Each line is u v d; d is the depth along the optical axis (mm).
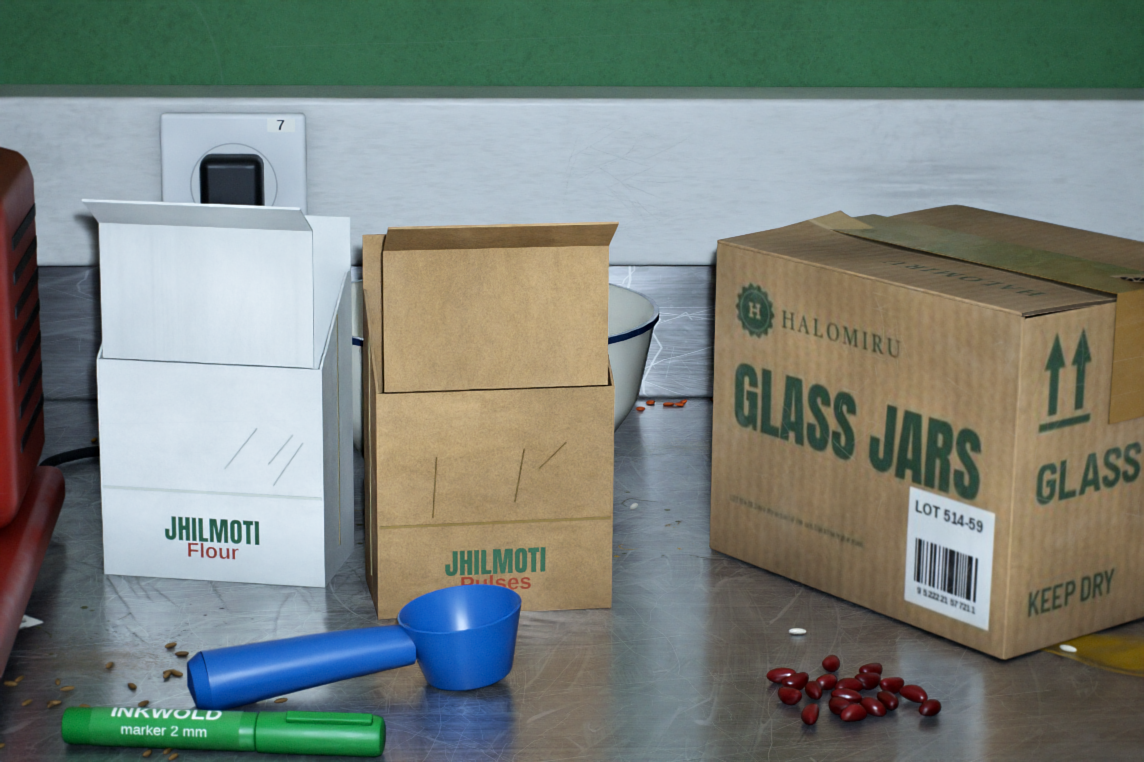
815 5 1542
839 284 1181
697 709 1075
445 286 1146
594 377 1168
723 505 1271
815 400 1209
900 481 1168
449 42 1535
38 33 1521
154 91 1497
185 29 1525
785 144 1499
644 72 1546
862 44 1549
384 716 1064
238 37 1528
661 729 1053
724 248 1241
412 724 1055
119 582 1227
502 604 1113
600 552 1191
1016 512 1118
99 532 1303
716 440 1268
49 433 1484
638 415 1537
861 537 1194
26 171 1237
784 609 1199
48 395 1553
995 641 1135
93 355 1548
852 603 1208
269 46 1530
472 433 1165
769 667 1124
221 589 1218
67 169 1480
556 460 1176
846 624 1180
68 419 1514
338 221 1238
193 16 1523
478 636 1073
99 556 1265
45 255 1491
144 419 1215
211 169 1451
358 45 1533
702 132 1495
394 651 1082
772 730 1053
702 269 1556
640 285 1556
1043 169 1511
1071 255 1224
